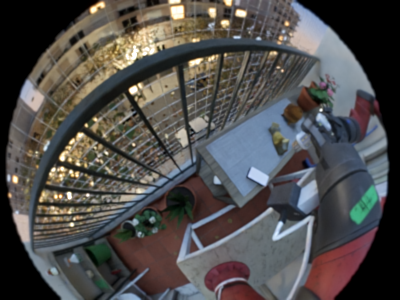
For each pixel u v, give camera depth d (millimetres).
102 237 819
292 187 116
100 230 894
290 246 375
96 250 642
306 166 1118
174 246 985
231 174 425
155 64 127
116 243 957
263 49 179
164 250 970
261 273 348
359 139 94
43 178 90
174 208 780
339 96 390
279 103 517
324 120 116
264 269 353
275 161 437
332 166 60
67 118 107
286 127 479
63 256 300
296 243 375
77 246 453
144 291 796
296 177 629
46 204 132
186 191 920
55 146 96
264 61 257
